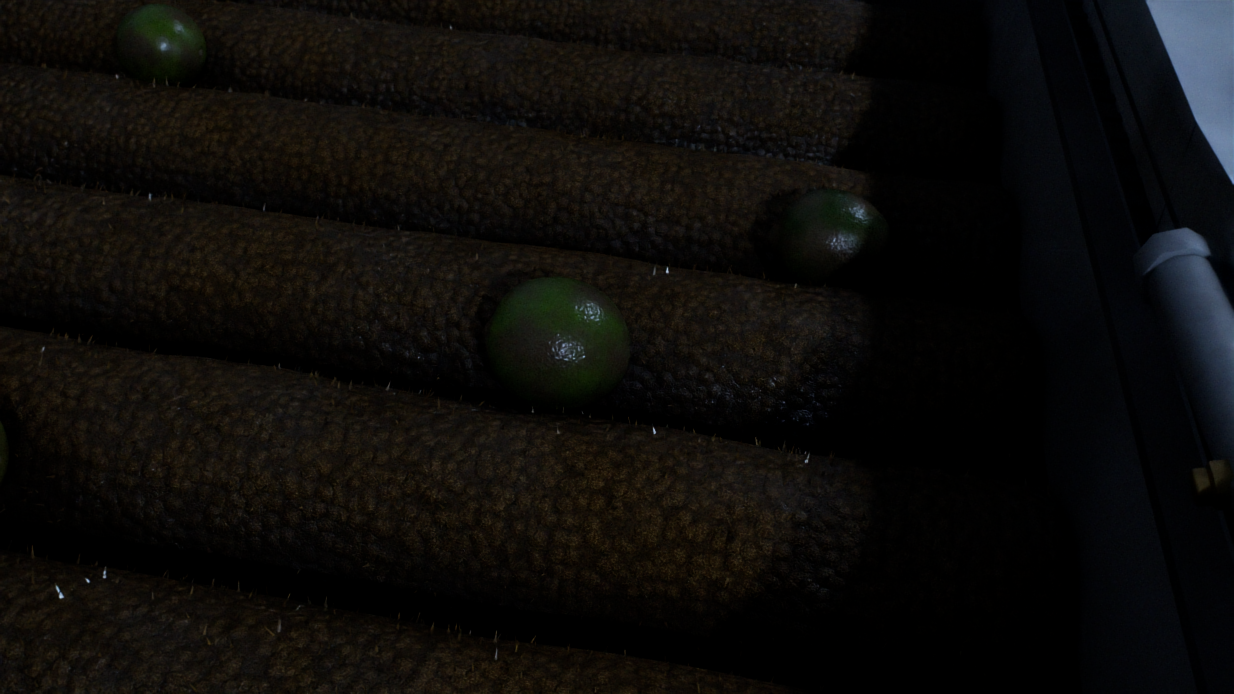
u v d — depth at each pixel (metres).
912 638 0.453
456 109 0.778
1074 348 0.526
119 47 0.754
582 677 0.409
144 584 0.440
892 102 0.756
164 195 0.698
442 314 0.579
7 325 0.607
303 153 0.690
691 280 0.593
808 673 0.462
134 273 0.596
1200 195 0.422
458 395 0.579
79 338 0.552
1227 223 0.394
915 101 0.755
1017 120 0.709
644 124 0.763
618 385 0.566
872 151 0.746
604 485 0.480
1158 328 0.472
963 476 0.499
